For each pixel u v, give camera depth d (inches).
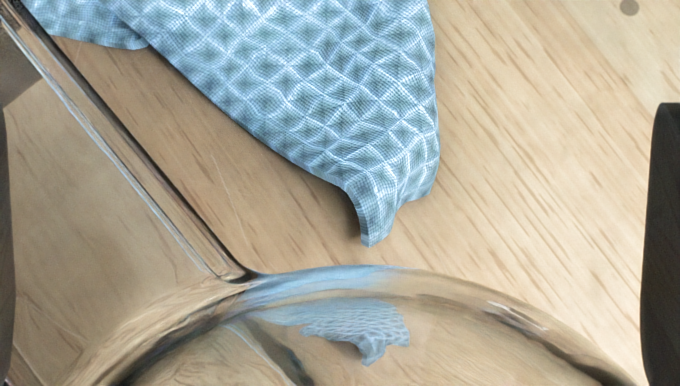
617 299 16.77
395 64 16.86
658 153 5.40
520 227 16.98
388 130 16.58
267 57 17.20
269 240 16.80
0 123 5.42
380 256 16.80
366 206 16.07
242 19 17.21
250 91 17.11
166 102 17.25
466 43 17.65
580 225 17.02
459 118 17.35
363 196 16.07
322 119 16.85
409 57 16.92
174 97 17.27
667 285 5.23
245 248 16.76
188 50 17.07
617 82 17.58
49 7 17.41
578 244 16.95
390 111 16.69
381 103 16.75
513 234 16.95
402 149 16.44
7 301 5.56
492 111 17.40
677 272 5.08
